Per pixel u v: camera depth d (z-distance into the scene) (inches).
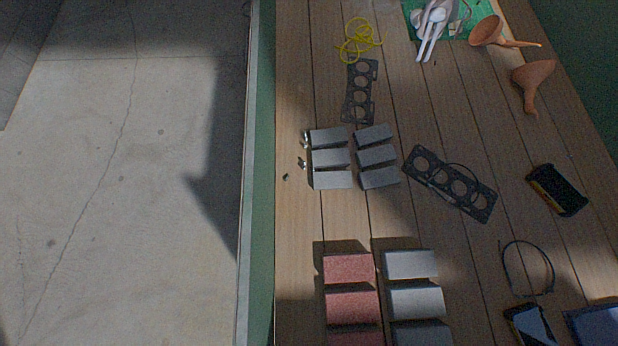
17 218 63.42
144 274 59.34
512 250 31.33
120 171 68.57
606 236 32.35
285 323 27.93
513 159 35.95
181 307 57.01
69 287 58.00
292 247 30.90
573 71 41.04
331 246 31.04
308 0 47.26
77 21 88.59
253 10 27.53
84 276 58.91
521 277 30.20
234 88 79.50
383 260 29.35
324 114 38.04
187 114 75.64
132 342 54.39
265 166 26.94
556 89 40.74
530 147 36.73
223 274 59.71
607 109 36.68
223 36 87.48
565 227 32.53
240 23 89.94
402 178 34.52
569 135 37.61
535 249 31.44
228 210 65.31
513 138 37.22
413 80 40.78
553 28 43.98
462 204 33.12
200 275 59.52
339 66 41.51
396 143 36.49
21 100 76.18
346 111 37.94
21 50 77.76
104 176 67.96
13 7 76.08
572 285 30.00
